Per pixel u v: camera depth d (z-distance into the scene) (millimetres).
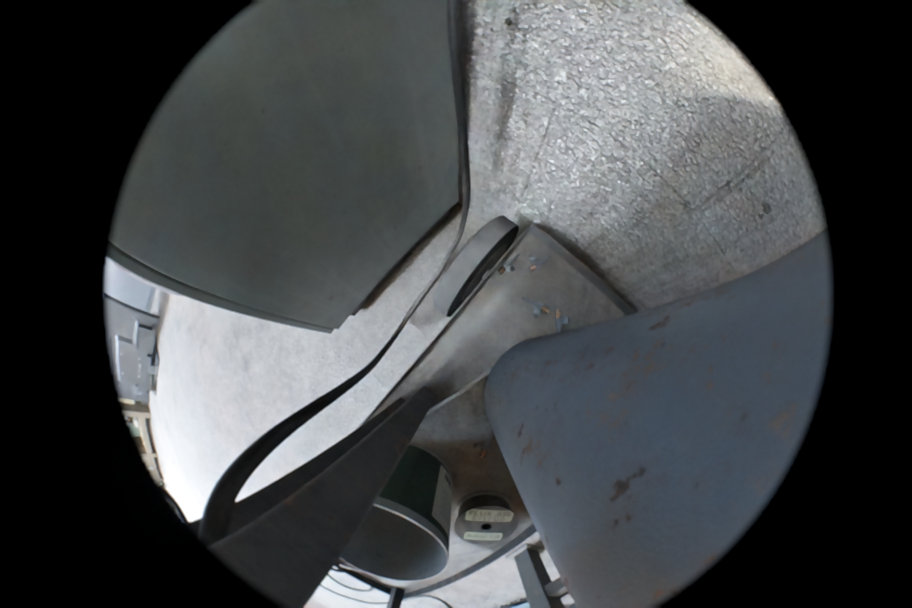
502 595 249
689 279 228
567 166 261
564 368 113
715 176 109
